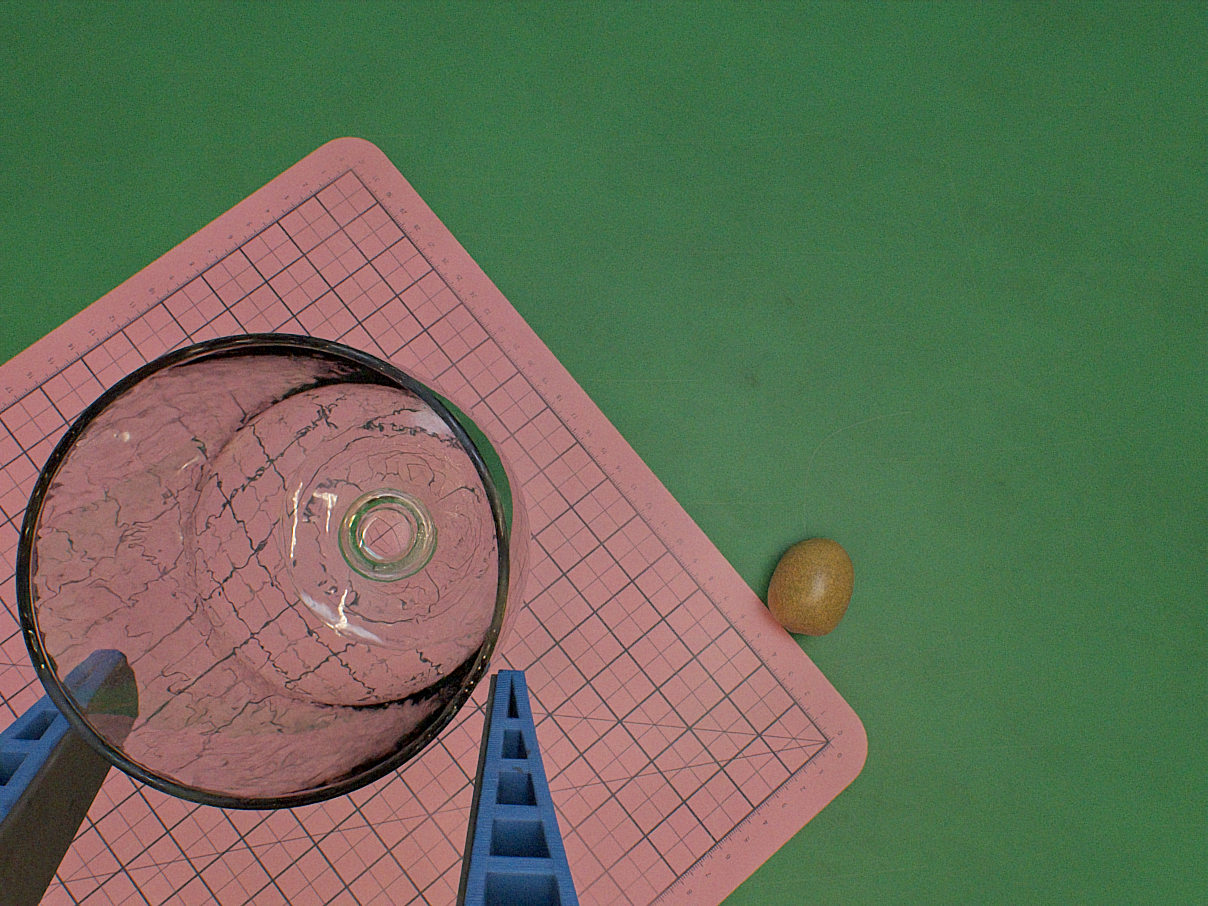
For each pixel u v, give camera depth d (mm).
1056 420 550
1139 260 571
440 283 549
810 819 500
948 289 563
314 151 562
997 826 505
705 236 564
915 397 549
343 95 572
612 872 491
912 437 545
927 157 579
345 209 556
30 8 575
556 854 119
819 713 510
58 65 569
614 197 566
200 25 578
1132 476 545
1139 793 511
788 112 582
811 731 508
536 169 568
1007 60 594
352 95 573
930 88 588
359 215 555
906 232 569
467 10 587
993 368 555
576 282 555
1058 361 557
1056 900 499
